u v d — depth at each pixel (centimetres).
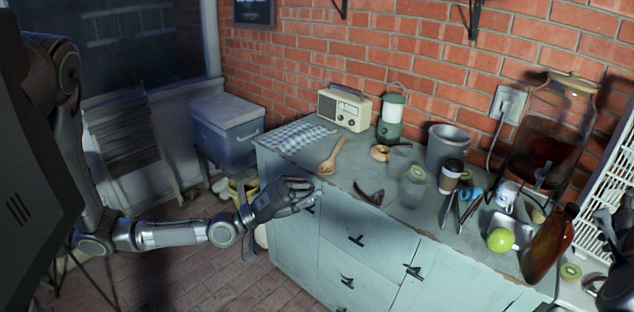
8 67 17.9
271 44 145.2
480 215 70.2
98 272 126.2
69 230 27.1
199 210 183.6
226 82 192.9
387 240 75.9
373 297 91.5
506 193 69.4
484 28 75.4
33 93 21.8
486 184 83.3
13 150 18.9
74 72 30.5
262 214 59.8
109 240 50.6
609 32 50.6
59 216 25.4
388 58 103.0
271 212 59.4
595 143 62.7
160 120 167.9
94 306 107.6
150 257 142.9
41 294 103.2
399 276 78.1
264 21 139.2
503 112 79.2
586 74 59.1
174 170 189.5
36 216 21.5
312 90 137.4
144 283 127.1
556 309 45.0
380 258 80.9
